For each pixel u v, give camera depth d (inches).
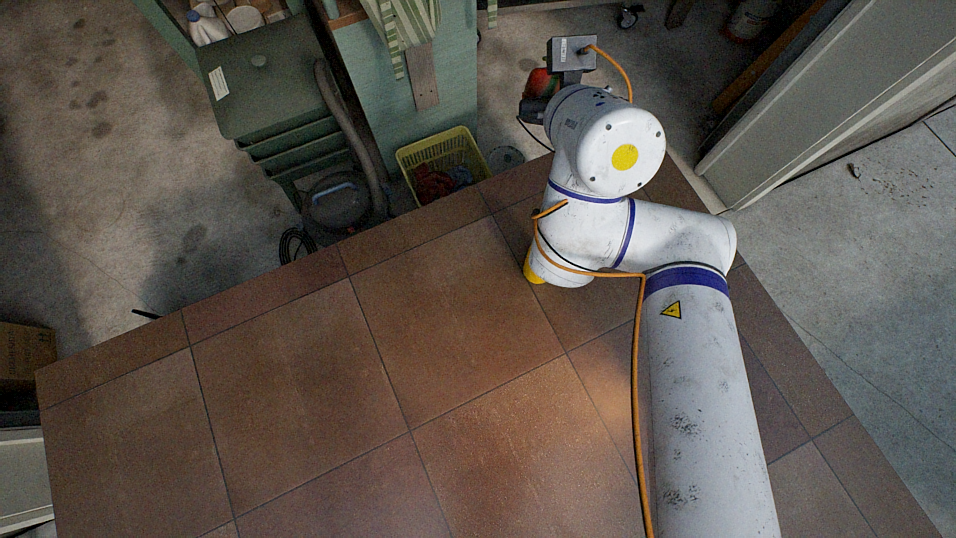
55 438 35.85
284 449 35.56
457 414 36.43
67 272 69.80
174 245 71.31
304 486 34.68
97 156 76.81
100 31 86.12
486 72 82.76
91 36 85.70
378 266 40.70
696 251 19.39
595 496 34.43
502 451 35.50
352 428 36.08
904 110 63.43
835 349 65.74
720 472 13.29
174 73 82.74
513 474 34.95
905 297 68.37
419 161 68.21
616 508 34.16
